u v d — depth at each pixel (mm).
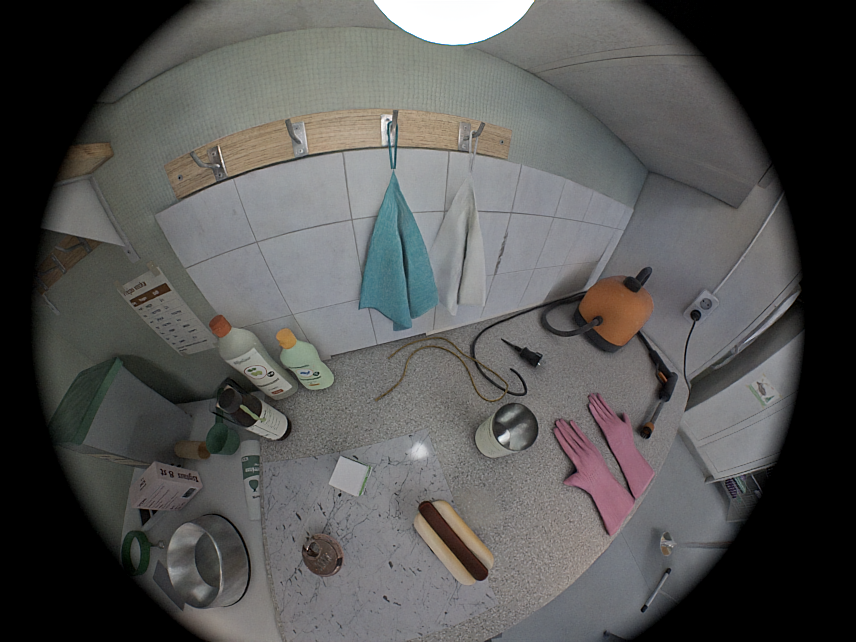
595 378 377
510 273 439
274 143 138
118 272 109
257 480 226
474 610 95
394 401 361
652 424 234
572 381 378
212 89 67
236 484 226
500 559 152
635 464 201
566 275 542
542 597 91
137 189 79
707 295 229
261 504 188
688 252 278
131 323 161
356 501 223
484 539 179
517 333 494
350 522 197
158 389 280
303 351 290
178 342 241
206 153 106
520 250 395
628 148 251
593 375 384
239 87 82
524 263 431
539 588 103
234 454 270
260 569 122
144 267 138
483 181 261
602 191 342
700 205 195
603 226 431
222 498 195
